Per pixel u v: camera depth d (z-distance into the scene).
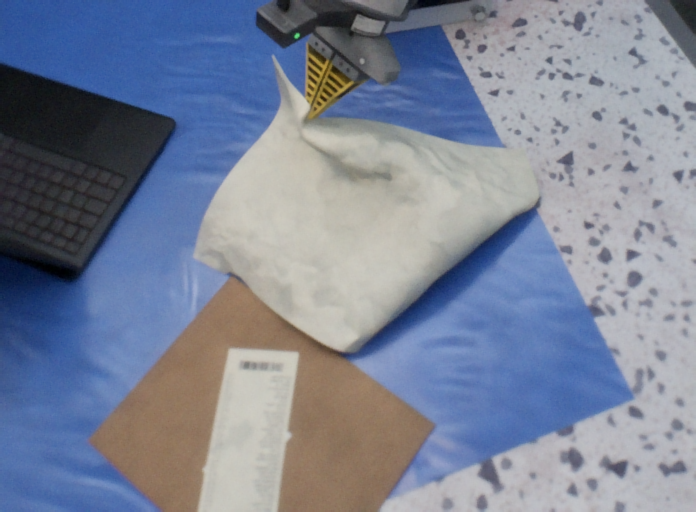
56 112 1.209
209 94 1.221
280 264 1.007
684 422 0.902
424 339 0.979
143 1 1.344
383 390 0.945
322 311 0.975
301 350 0.980
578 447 0.896
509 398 0.931
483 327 0.981
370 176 1.027
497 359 0.958
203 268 1.056
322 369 0.964
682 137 1.112
